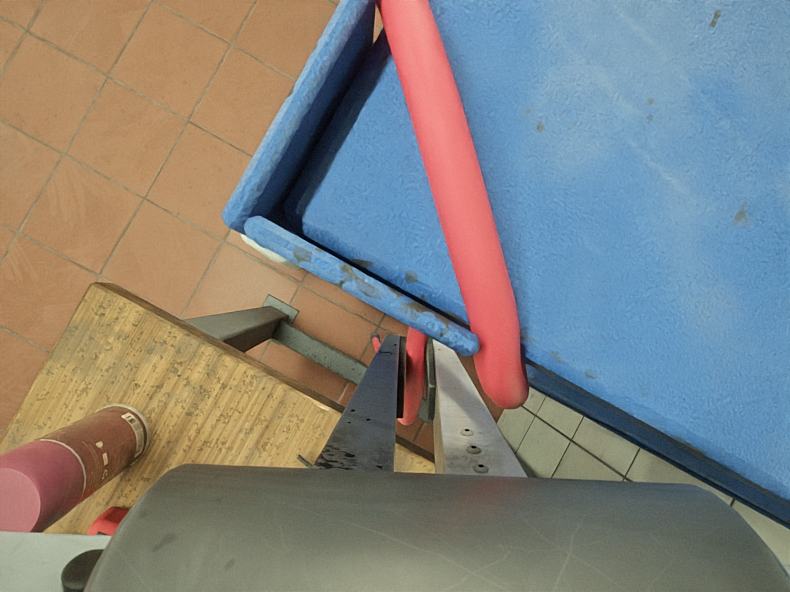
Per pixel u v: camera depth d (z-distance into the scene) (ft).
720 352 0.278
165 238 4.430
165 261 4.429
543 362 0.277
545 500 0.188
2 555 0.244
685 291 0.277
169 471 0.201
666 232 0.276
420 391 0.628
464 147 0.224
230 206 0.232
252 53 4.479
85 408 1.594
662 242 0.276
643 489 0.200
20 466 1.085
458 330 0.238
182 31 4.447
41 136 4.377
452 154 0.223
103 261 4.401
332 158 0.267
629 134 0.276
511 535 0.171
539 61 0.273
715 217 0.278
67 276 4.383
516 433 4.094
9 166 4.361
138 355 1.603
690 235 0.277
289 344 3.968
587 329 0.274
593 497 0.192
